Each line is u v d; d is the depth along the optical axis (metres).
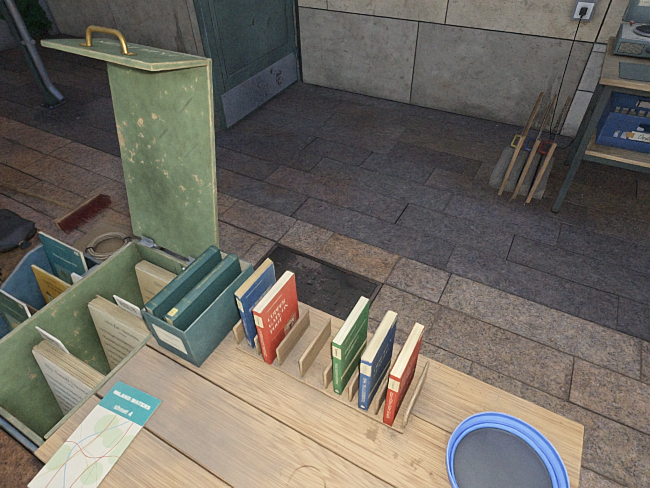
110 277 1.103
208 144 0.875
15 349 0.935
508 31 2.776
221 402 0.770
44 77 3.368
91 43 0.781
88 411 0.763
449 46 3.013
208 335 0.814
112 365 1.155
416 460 0.688
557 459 0.661
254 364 0.826
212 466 0.688
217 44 2.785
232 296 0.846
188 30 4.109
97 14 4.604
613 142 2.080
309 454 0.699
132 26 4.452
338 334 0.674
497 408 0.750
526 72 2.870
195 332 0.773
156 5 4.118
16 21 3.088
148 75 0.878
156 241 1.104
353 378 0.731
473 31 2.878
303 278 2.027
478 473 0.667
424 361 0.823
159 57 0.749
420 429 0.725
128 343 1.028
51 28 4.984
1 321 1.452
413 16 3.011
